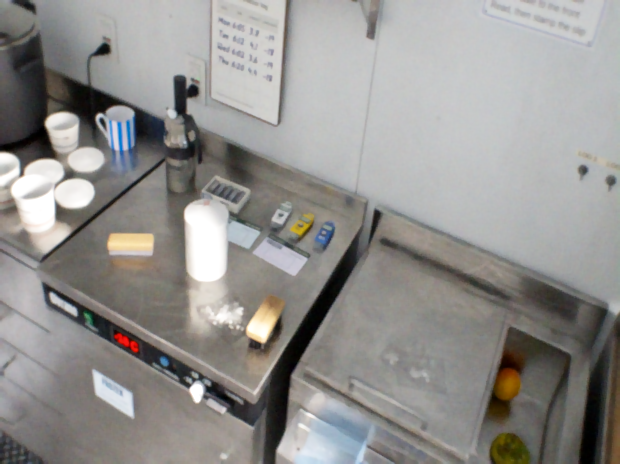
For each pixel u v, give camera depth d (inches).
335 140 62.93
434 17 53.00
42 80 69.81
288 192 67.36
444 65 54.34
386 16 54.95
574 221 54.77
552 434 53.79
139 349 52.80
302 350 57.28
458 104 55.24
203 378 50.36
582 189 53.25
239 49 62.64
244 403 49.17
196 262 55.02
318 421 51.83
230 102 65.89
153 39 68.64
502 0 49.77
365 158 62.14
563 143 52.37
